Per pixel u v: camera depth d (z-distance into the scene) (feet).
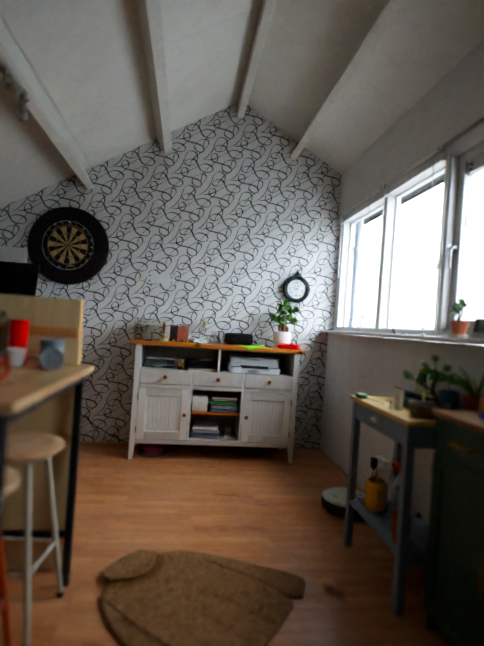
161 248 12.631
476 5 6.565
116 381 12.482
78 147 10.941
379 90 9.292
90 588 5.766
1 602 4.238
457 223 7.733
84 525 7.474
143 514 8.052
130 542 7.017
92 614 5.268
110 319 12.446
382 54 8.401
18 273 11.625
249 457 12.001
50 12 6.588
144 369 11.139
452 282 7.757
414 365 8.228
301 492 9.693
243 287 12.977
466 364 6.721
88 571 6.144
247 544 7.219
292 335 13.199
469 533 4.749
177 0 7.640
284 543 7.340
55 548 5.467
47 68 7.700
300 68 10.136
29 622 4.666
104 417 12.443
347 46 8.728
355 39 8.485
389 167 10.058
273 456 12.252
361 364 10.674
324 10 8.274
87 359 12.365
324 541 7.508
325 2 8.099
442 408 5.779
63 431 6.005
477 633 4.521
